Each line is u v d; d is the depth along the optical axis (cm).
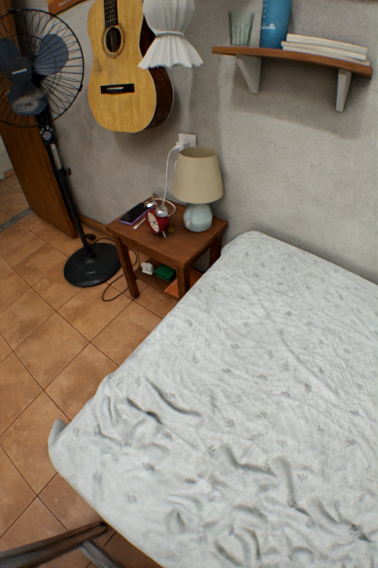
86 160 129.4
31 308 126.4
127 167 114.7
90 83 72.0
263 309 65.8
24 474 72.2
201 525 33.8
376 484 36.1
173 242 89.3
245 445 43.9
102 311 126.3
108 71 65.2
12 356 106.2
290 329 61.9
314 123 58.8
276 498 36.5
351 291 70.4
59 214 154.9
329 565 27.2
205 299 68.1
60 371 103.2
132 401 49.5
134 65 59.7
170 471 40.5
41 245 164.1
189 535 32.5
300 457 41.8
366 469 38.6
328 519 32.8
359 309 65.9
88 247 138.7
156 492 37.7
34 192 162.4
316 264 78.0
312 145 63.4
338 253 81.2
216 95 68.5
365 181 60.6
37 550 31.2
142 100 67.0
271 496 36.8
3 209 206.0
